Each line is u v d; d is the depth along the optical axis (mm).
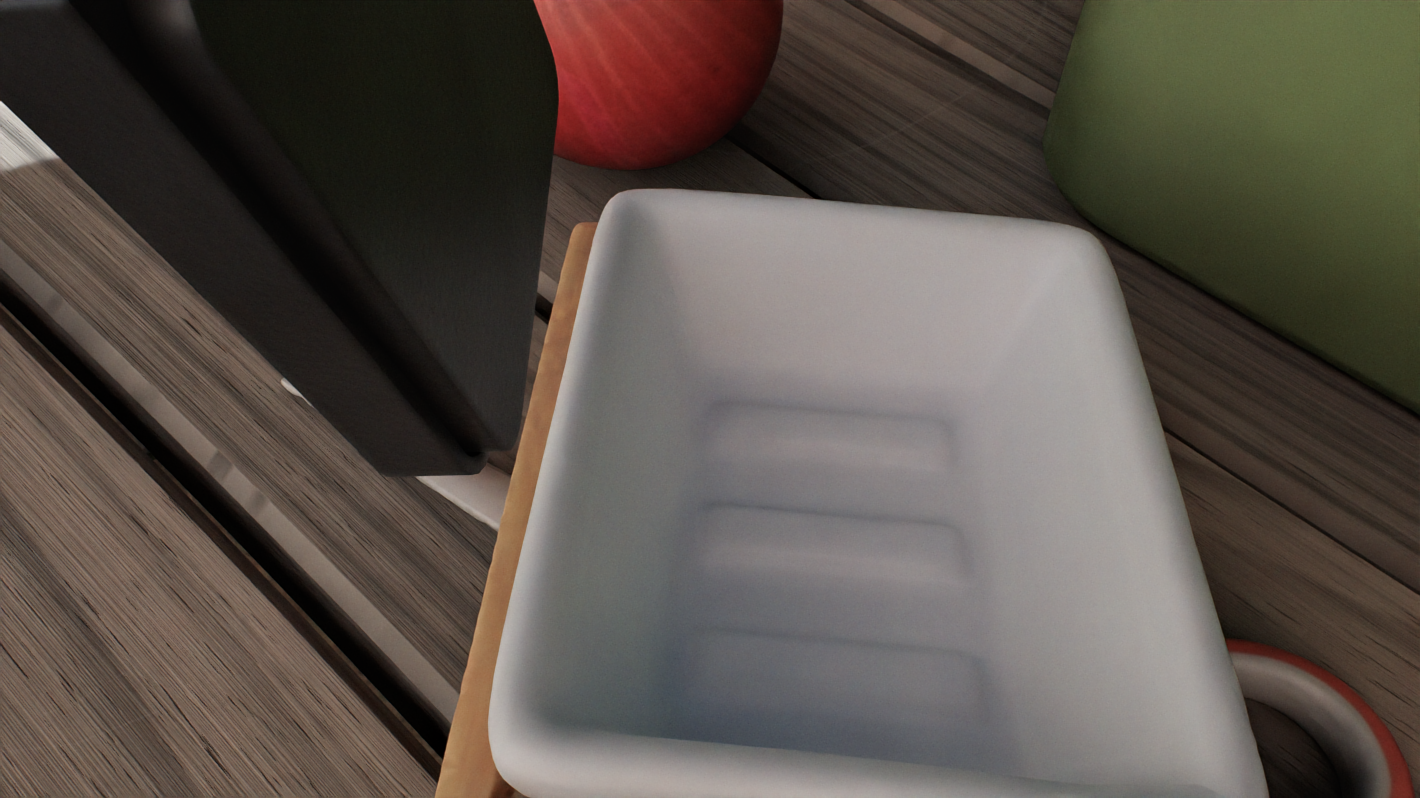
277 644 201
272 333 56
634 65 239
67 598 203
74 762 186
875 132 317
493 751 137
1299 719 212
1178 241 281
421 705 206
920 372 219
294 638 203
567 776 134
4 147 269
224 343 241
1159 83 263
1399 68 230
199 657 199
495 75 71
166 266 253
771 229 213
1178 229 280
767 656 173
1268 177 258
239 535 233
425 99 60
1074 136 289
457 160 64
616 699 159
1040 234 212
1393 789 196
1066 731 162
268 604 206
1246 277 275
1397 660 227
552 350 202
